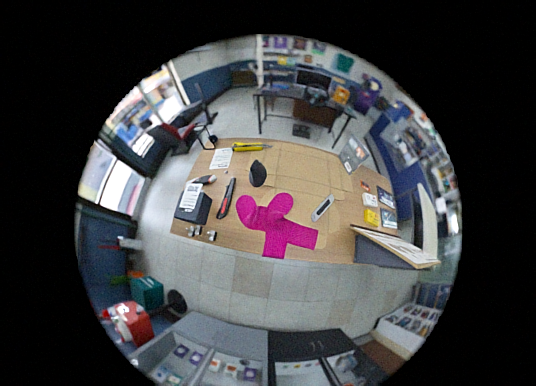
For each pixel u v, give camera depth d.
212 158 0.476
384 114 0.732
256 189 0.442
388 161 1.094
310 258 0.396
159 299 0.932
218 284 1.108
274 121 1.589
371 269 1.131
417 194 0.630
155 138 0.865
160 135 0.846
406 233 1.225
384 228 0.419
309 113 1.326
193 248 1.175
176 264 1.132
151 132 0.700
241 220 0.415
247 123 1.575
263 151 0.478
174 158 1.446
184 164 1.405
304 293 1.098
